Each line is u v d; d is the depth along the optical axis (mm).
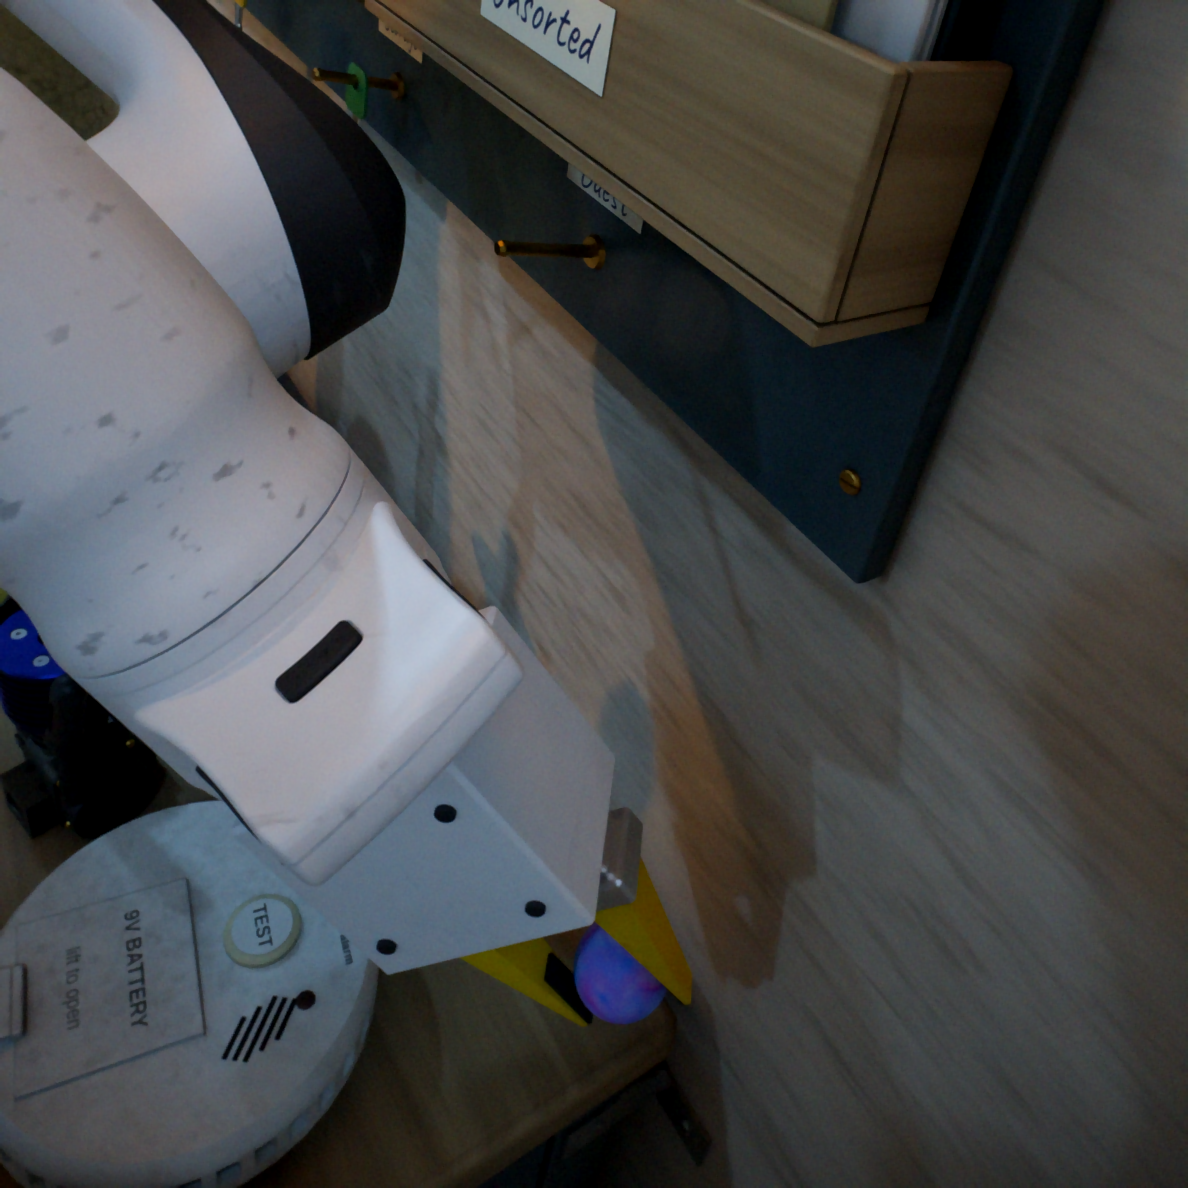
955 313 257
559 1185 486
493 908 307
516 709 314
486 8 337
